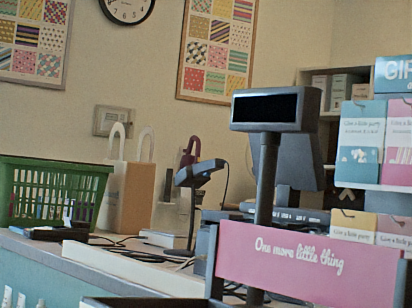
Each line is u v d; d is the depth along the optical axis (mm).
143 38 4104
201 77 4285
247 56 4439
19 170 2612
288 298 1644
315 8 4699
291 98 1415
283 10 4574
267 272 1183
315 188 1792
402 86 1271
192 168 2356
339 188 4566
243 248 1239
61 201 2864
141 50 4100
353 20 4623
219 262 1288
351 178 1255
